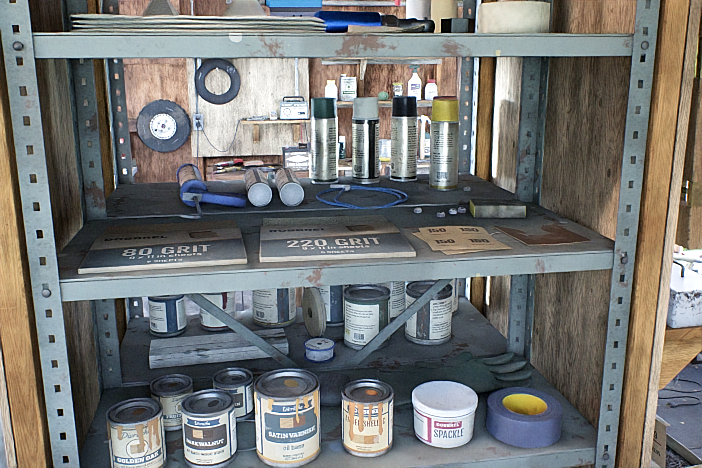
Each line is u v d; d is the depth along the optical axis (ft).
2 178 2.951
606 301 4.178
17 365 3.152
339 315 5.612
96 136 4.204
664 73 3.358
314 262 3.386
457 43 3.191
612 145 4.034
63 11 3.932
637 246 3.606
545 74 4.514
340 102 16.477
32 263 3.085
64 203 4.414
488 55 3.230
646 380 3.763
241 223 4.194
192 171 5.064
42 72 4.033
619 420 3.855
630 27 3.801
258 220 4.270
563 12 4.547
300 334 5.460
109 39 2.932
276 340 5.098
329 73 17.206
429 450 3.839
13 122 2.934
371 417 3.719
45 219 3.050
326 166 5.454
